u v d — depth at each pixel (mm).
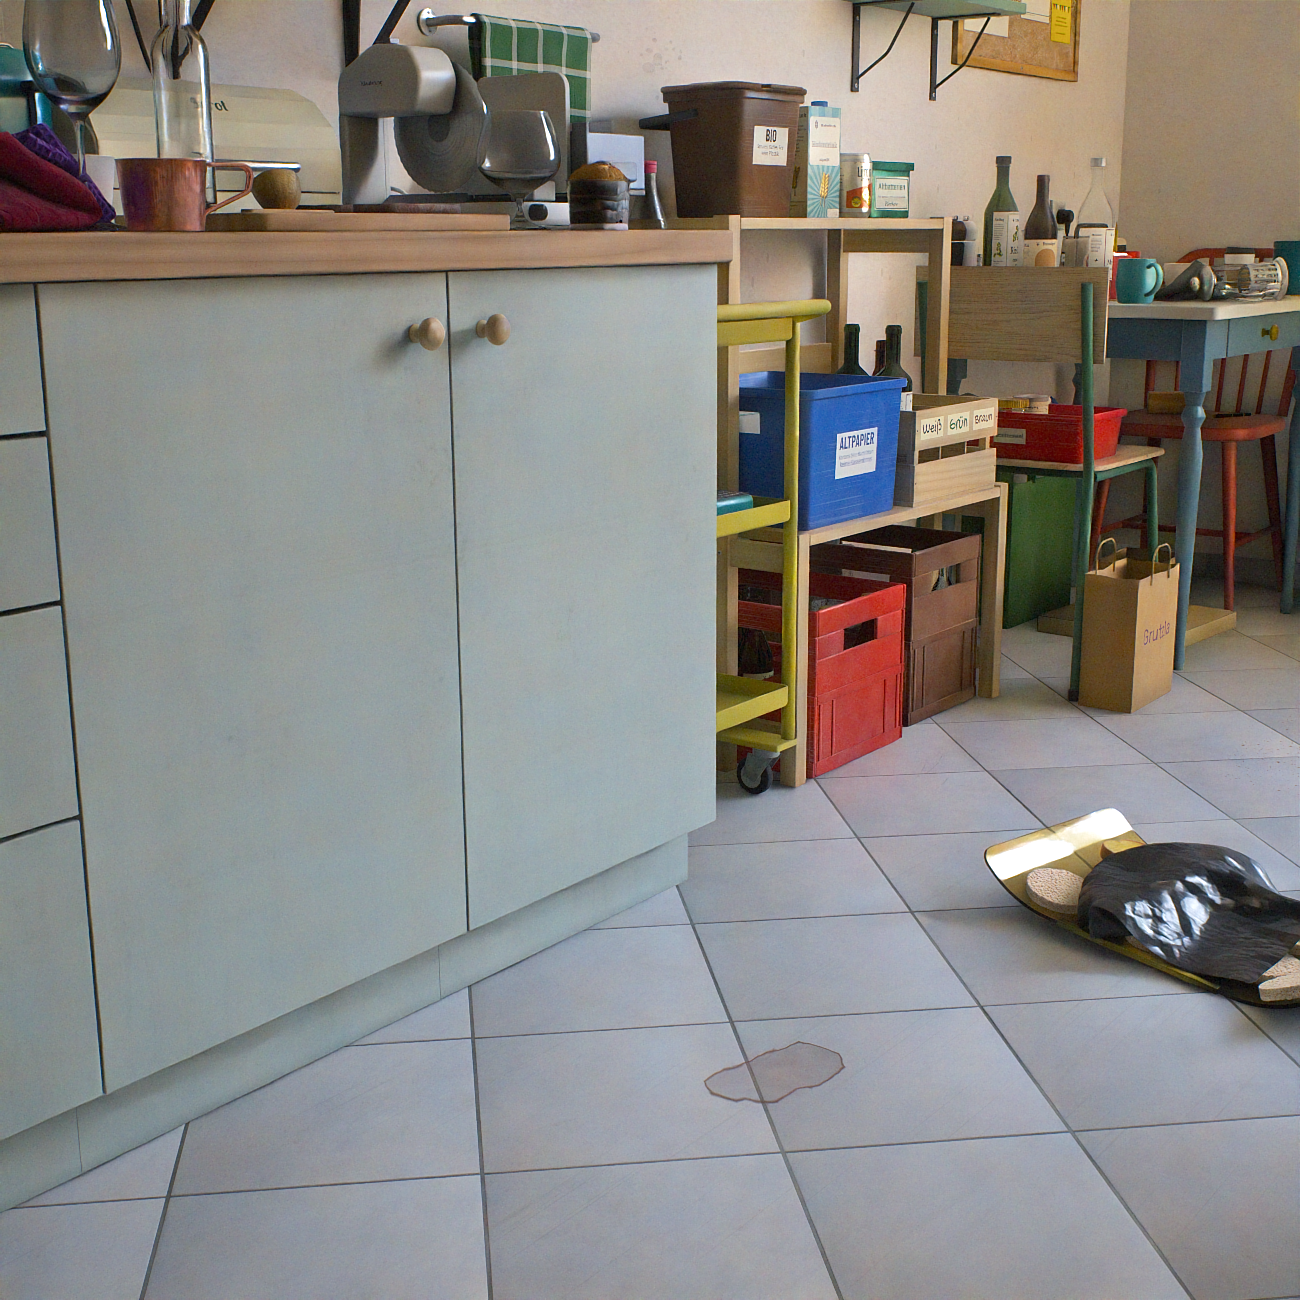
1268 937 2180
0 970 1550
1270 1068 1920
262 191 1861
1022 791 2872
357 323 1779
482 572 1979
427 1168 1723
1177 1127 1795
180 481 1632
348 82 2266
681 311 2207
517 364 1978
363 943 1909
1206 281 3629
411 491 1873
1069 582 4283
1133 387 4660
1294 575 4484
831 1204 1656
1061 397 4473
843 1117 1819
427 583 1911
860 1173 1711
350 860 1876
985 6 3526
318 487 1768
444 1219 1634
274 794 1777
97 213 1519
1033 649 3846
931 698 3294
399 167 2566
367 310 1788
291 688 1776
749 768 2848
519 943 2202
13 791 1536
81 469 1546
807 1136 1781
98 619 1581
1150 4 4444
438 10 2584
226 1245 1594
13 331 1475
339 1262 1567
